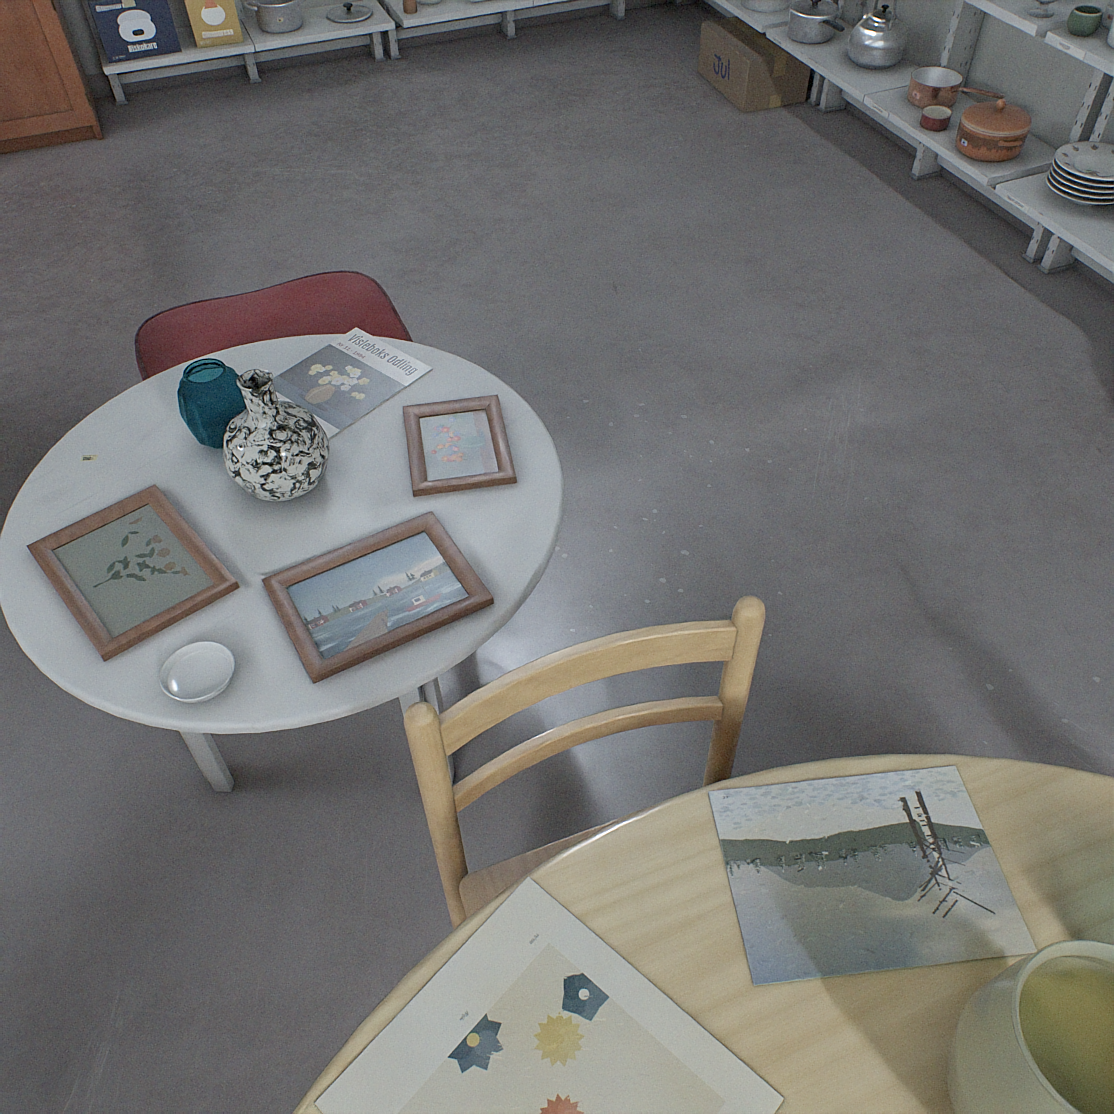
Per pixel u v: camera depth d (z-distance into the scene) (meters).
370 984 1.639
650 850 1.010
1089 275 3.016
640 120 3.807
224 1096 1.531
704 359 2.779
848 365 2.749
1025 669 2.045
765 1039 0.887
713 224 3.275
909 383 2.690
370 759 1.925
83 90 3.610
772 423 2.587
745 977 0.924
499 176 3.523
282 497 1.570
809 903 0.967
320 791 1.880
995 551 2.269
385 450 1.691
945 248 3.149
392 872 1.769
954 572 2.228
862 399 2.647
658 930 0.955
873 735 1.944
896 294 2.980
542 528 1.559
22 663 2.097
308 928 1.703
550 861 1.005
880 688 2.019
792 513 2.362
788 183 3.453
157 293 3.046
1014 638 2.100
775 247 3.172
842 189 3.417
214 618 1.446
